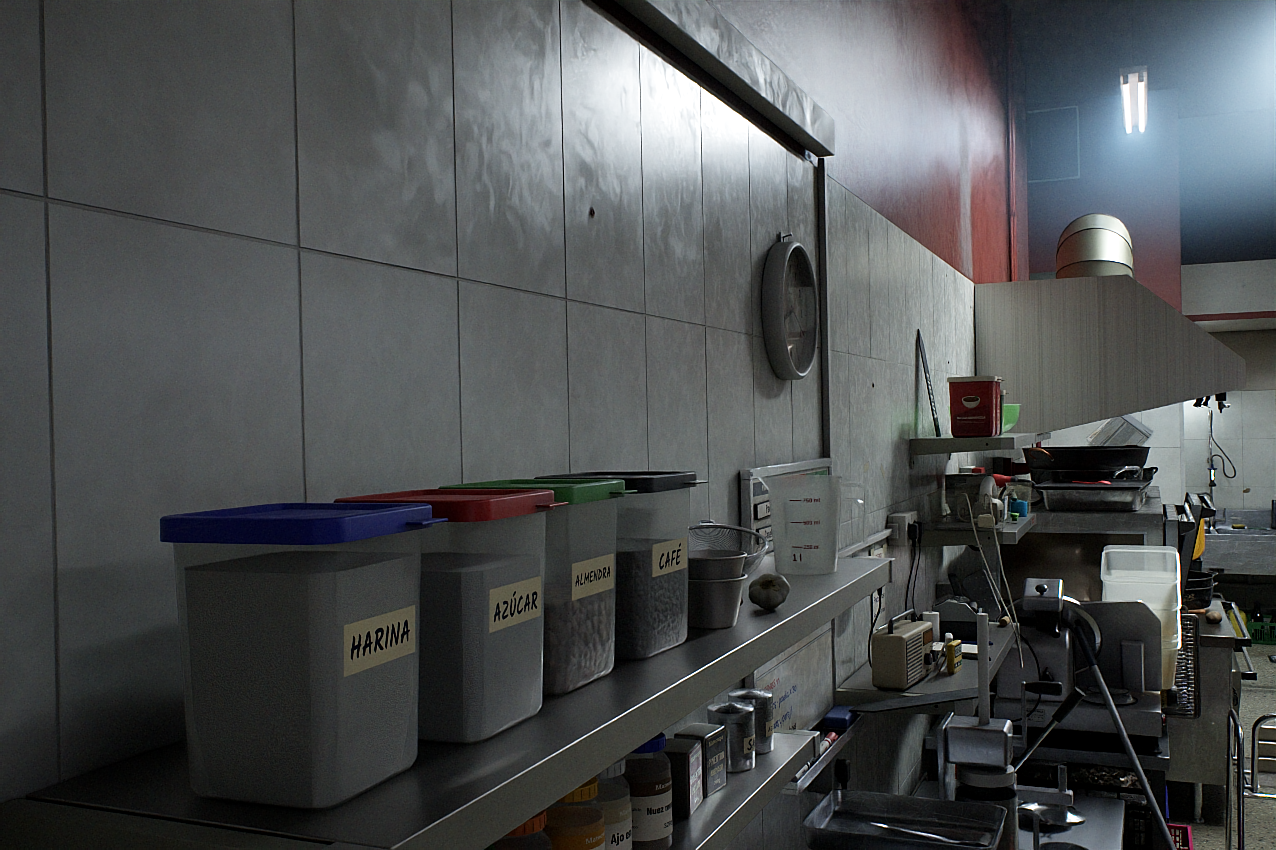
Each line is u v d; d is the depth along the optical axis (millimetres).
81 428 793
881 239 3217
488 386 1283
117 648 817
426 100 1181
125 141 831
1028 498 4688
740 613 1379
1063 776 2757
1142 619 3538
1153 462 7947
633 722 933
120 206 826
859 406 2936
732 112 2064
